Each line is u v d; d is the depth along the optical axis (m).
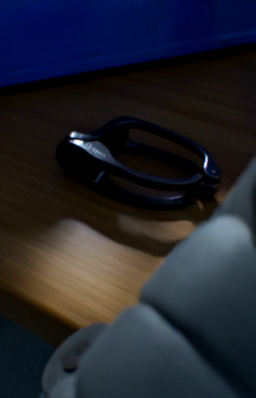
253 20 0.266
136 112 0.230
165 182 0.160
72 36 0.234
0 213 0.174
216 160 0.197
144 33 0.247
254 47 0.288
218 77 0.257
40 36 0.228
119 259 0.154
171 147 0.205
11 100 0.243
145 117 0.226
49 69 0.242
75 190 0.183
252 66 0.267
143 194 0.180
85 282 0.147
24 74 0.239
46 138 0.213
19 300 0.145
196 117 0.224
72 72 0.248
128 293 0.143
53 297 0.143
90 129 0.218
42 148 0.207
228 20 0.260
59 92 0.248
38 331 0.157
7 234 0.165
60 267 0.152
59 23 0.227
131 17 0.238
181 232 0.164
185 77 0.258
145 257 0.155
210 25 0.258
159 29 0.249
